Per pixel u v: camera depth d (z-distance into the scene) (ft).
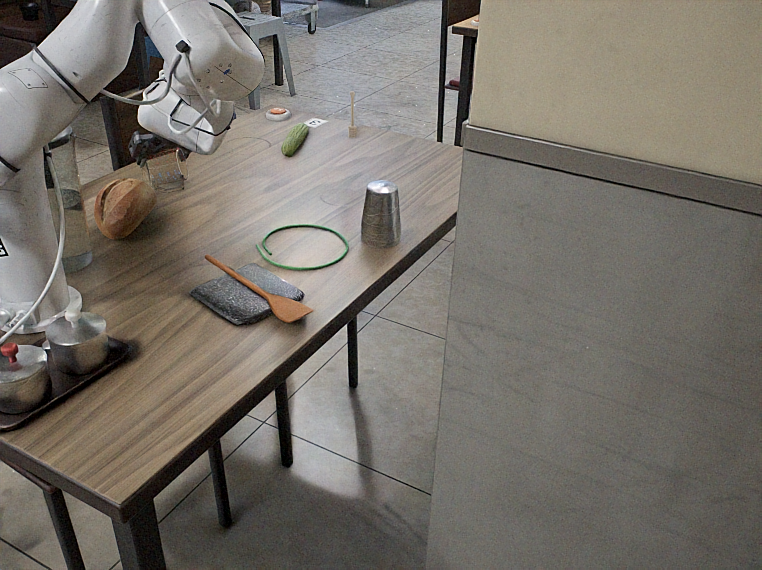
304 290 3.909
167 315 3.672
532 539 3.146
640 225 2.297
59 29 2.880
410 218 4.673
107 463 2.816
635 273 2.376
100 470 2.784
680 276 2.307
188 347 3.454
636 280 2.385
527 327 2.674
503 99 2.343
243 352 3.434
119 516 2.674
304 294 3.849
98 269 4.028
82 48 2.850
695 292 2.306
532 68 2.253
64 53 2.871
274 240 4.371
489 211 2.537
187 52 2.892
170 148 4.778
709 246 2.221
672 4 1.989
